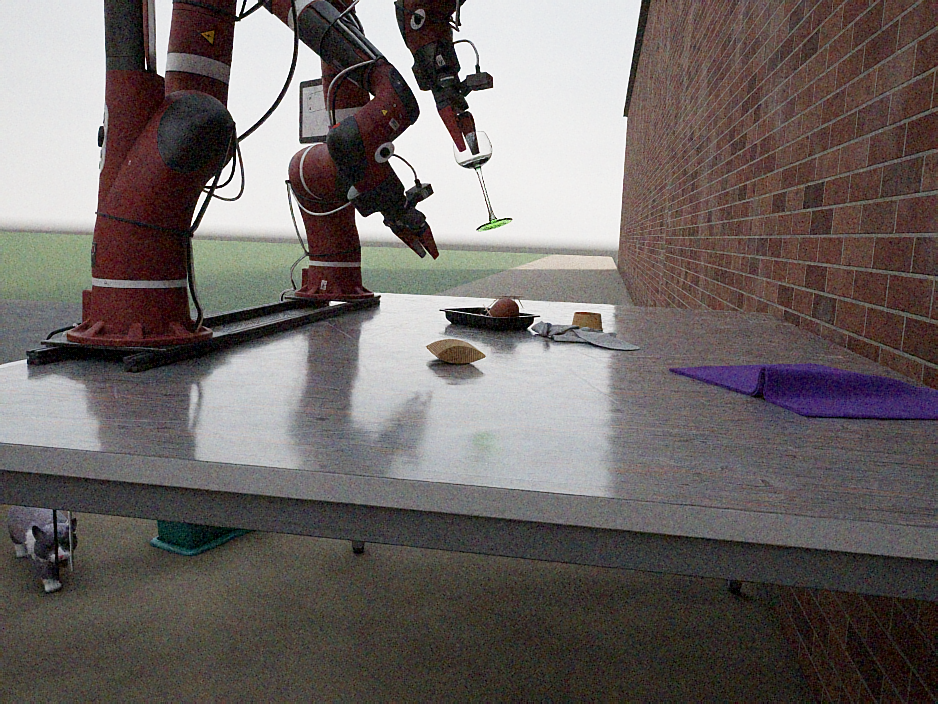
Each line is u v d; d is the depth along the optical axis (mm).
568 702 1886
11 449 724
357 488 671
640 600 2433
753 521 618
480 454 745
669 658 2102
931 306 1397
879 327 1648
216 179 1196
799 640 2096
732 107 3837
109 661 1987
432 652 2087
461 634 2186
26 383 984
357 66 1499
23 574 2451
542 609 2350
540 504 645
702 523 625
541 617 2301
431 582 2503
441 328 1707
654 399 1032
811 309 2184
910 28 1580
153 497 717
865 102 1831
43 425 789
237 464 688
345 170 1504
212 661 2004
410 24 1522
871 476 721
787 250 2510
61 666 1956
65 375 1044
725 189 3896
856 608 1680
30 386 968
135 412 857
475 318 1741
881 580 617
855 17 1949
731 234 3628
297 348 1350
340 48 1531
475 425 856
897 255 1573
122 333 1161
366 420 860
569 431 846
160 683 1900
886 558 614
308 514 693
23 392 934
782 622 2283
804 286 2274
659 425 888
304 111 2094
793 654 2146
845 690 1716
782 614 2289
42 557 2320
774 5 2966
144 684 1894
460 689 1923
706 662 2089
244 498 701
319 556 2669
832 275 2006
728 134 3912
